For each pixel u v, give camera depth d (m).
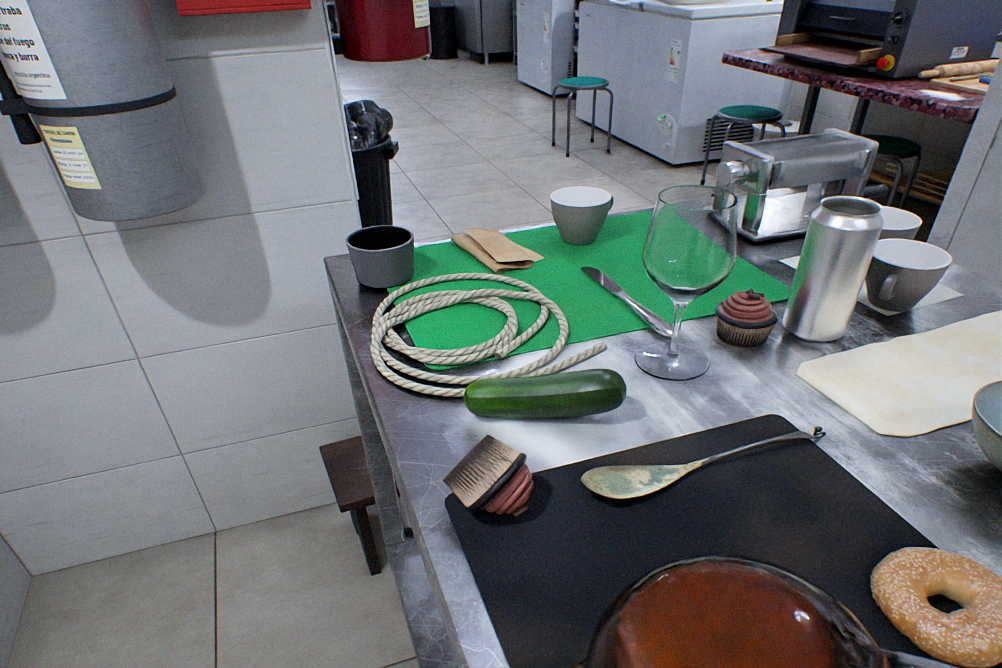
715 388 0.679
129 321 1.238
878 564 0.467
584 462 0.587
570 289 0.865
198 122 1.084
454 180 3.787
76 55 0.812
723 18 3.433
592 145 4.312
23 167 1.043
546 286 0.874
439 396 0.680
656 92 3.814
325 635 1.360
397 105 5.442
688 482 0.562
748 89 3.701
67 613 1.422
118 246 1.155
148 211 0.943
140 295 1.216
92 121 0.857
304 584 1.468
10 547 1.450
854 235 0.658
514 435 0.624
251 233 1.216
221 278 1.246
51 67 0.814
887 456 0.587
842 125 3.676
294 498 1.621
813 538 0.508
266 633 1.367
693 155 3.834
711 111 3.706
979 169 2.096
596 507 0.541
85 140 0.870
